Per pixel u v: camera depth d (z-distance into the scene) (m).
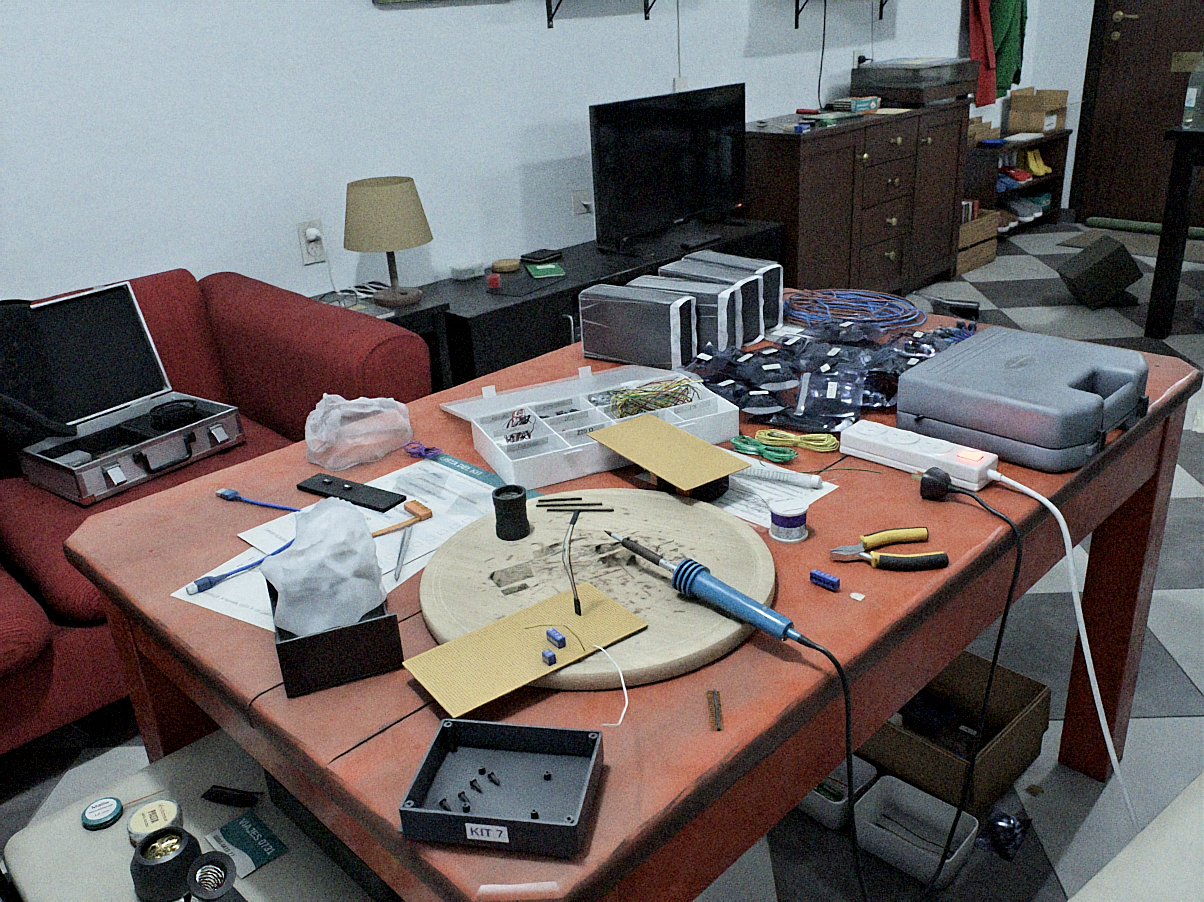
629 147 3.297
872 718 1.023
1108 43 5.201
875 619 0.963
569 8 3.297
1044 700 1.761
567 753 0.804
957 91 4.218
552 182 3.432
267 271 2.819
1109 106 5.290
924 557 1.036
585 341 1.690
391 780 0.800
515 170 3.313
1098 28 5.209
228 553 1.152
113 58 2.422
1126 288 4.430
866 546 1.074
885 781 1.717
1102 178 5.425
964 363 1.337
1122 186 5.366
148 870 1.031
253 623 1.016
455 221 3.204
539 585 1.014
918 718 1.896
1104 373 1.307
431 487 1.279
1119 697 1.692
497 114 3.210
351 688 0.910
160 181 2.565
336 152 2.870
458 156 3.150
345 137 2.877
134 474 2.066
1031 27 5.388
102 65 2.410
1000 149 4.928
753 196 3.867
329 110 2.824
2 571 1.853
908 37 4.641
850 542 1.097
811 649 0.926
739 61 3.911
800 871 1.627
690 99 3.433
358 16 2.813
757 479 1.248
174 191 2.595
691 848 0.834
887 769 1.753
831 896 1.579
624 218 3.363
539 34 3.242
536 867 0.712
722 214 3.724
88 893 1.063
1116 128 5.299
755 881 1.613
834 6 4.221
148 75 2.484
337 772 0.813
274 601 1.040
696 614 0.952
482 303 2.933
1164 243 3.696
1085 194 5.514
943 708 1.946
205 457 2.193
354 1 2.794
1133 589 1.613
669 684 0.890
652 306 1.591
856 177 3.935
